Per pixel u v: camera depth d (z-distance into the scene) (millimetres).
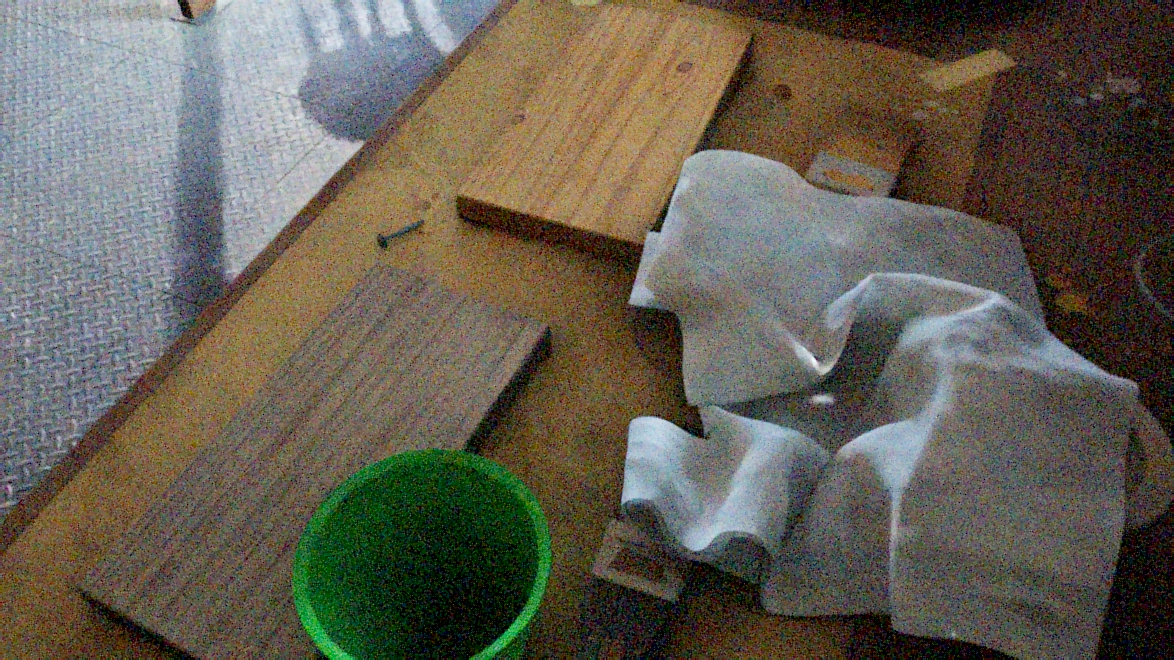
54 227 1829
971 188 590
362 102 2101
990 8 732
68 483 447
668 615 390
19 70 2184
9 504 1421
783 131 628
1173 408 477
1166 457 368
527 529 325
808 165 605
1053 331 511
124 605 388
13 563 420
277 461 434
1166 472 364
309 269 542
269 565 400
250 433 445
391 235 554
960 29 712
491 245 556
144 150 1987
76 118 2061
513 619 369
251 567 399
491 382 465
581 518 435
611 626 386
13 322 1665
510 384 466
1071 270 541
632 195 558
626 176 570
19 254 1779
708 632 399
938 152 614
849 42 700
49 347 1627
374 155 612
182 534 409
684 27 680
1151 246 555
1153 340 507
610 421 471
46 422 1521
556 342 506
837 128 607
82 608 406
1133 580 415
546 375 491
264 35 2283
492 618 389
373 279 512
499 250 553
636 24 683
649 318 517
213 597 390
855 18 723
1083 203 581
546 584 301
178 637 379
